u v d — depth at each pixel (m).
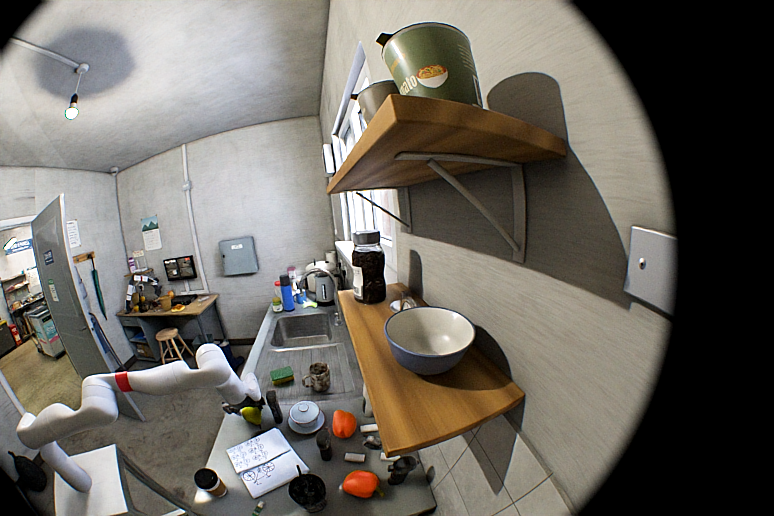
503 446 0.137
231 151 2.088
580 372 0.069
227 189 2.183
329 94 1.181
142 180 2.142
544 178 0.116
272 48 0.877
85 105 0.679
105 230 1.978
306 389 0.767
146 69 0.708
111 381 0.308
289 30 0.733
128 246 2.337
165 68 0.777
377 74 0.434
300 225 2.265
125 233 2.297
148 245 2.330
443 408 0.176
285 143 2.070
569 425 0.056
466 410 0.160
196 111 1.436
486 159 0.143
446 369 0.200
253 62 0.986
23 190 0.725
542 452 0.073
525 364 0.151
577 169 0.073
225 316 2.520
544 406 0.102
